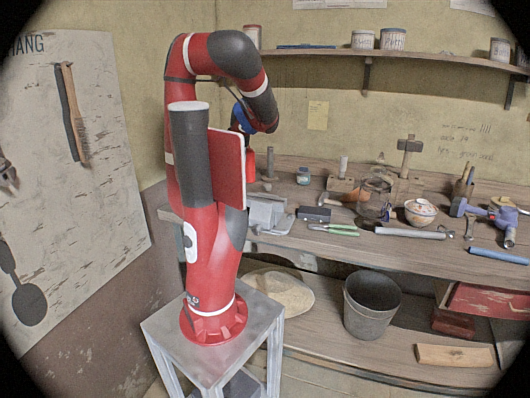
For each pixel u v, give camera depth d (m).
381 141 1.235
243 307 0.791
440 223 0.943
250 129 0.999
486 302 0.747
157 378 1.213
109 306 0.896
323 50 0.987
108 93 0.752
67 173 0.670
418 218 0.878
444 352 1.081
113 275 0.876
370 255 0.793
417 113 1.129
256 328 0.734
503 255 0.720
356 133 1.260
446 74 1.023
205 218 0.582
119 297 0.940
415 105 1.119
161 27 0.929
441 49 0.991
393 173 1.116
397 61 1.072
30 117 0.548
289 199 1.128
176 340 0.691
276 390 1.003
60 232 0.671
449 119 1.090
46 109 0.583
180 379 1.217
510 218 0.831
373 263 0.801
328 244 0.831
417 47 1.022
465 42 0.944
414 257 0.765
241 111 0.975
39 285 0.621
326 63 1.177
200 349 0.669
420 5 0.950
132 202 0.921
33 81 0.535
